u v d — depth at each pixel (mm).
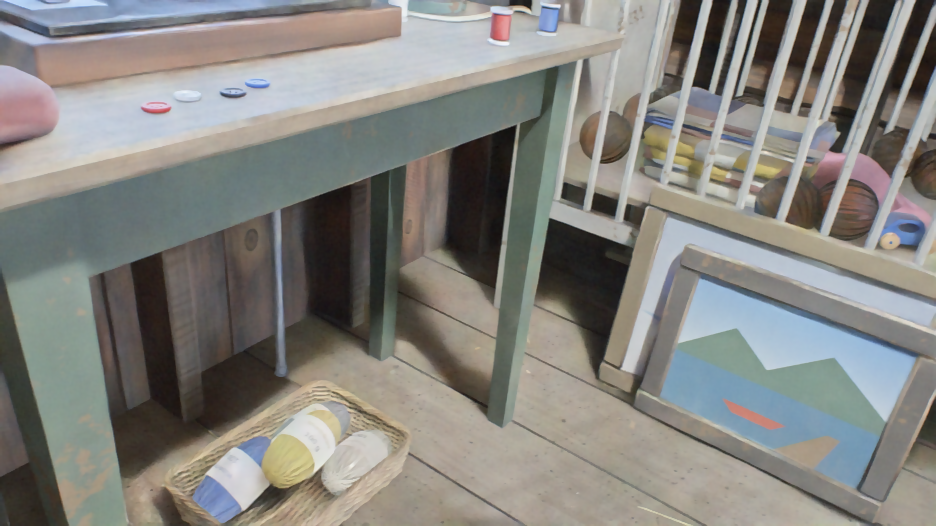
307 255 1550
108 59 585
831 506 1258
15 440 1135
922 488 1322
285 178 678
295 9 743
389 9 837
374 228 1364
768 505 1245
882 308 1192
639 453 1330
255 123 545
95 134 480
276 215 1257
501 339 1270
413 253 1891
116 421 1269
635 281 1421
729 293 1304
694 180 1496
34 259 489
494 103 939
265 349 1498
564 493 1223
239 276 1407
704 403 1362
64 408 551
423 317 1666
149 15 620
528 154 1097
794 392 1267
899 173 1137
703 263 1312
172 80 609
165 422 1279
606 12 1624
